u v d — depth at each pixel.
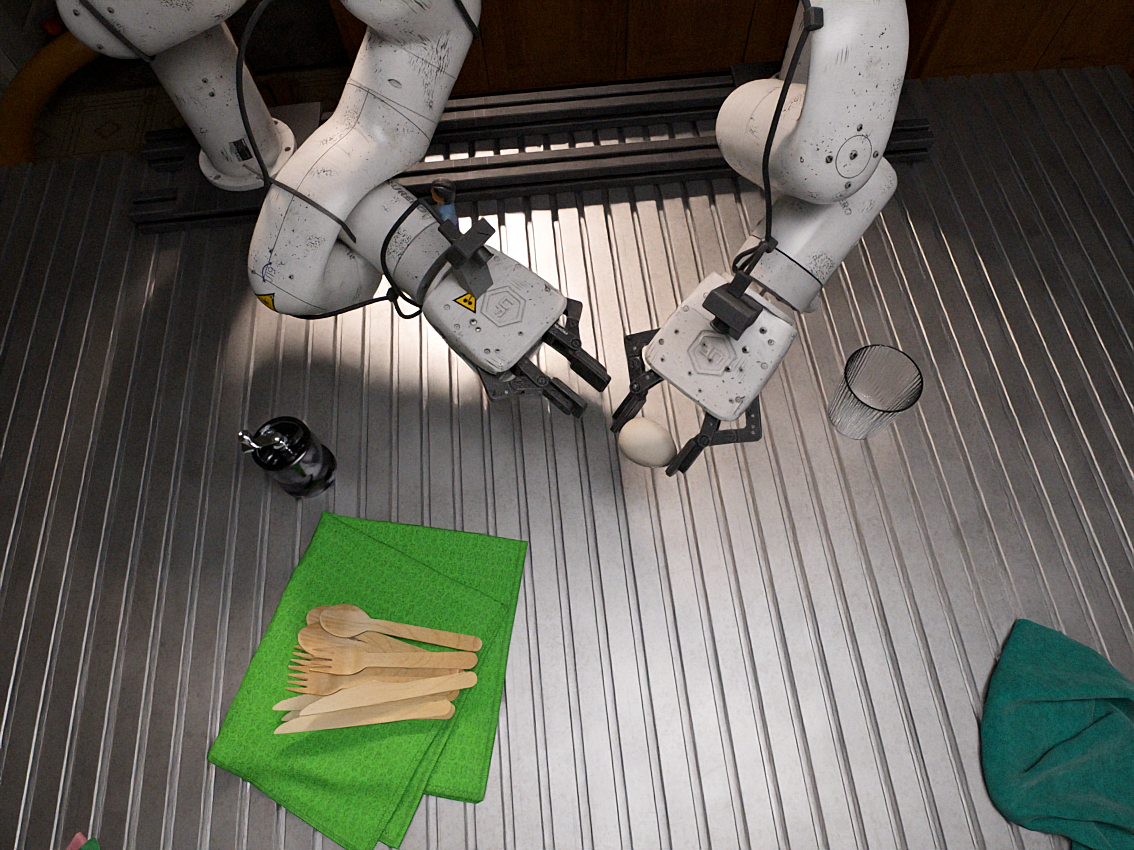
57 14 2.408
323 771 0.650
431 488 0.780
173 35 0.653
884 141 0.481
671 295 0.879
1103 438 0.787
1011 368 0.827
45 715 0.697
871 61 0.444
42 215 0.964
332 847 0.638
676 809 0.645
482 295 0.631
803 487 0.771
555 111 0.961
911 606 0.728
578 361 0.648
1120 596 0.715
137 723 0.684
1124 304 0.861
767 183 0.516
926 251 0.899
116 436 0.814
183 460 0.801
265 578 0.742
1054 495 0.761
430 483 0.782
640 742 0.669
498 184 0.923
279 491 0.782
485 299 0.631
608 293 0.882
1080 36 1.871
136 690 0.697
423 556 0.742
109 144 2.141
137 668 0.706
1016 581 0.724
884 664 0.693
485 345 0.620
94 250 0.929
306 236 0.596
